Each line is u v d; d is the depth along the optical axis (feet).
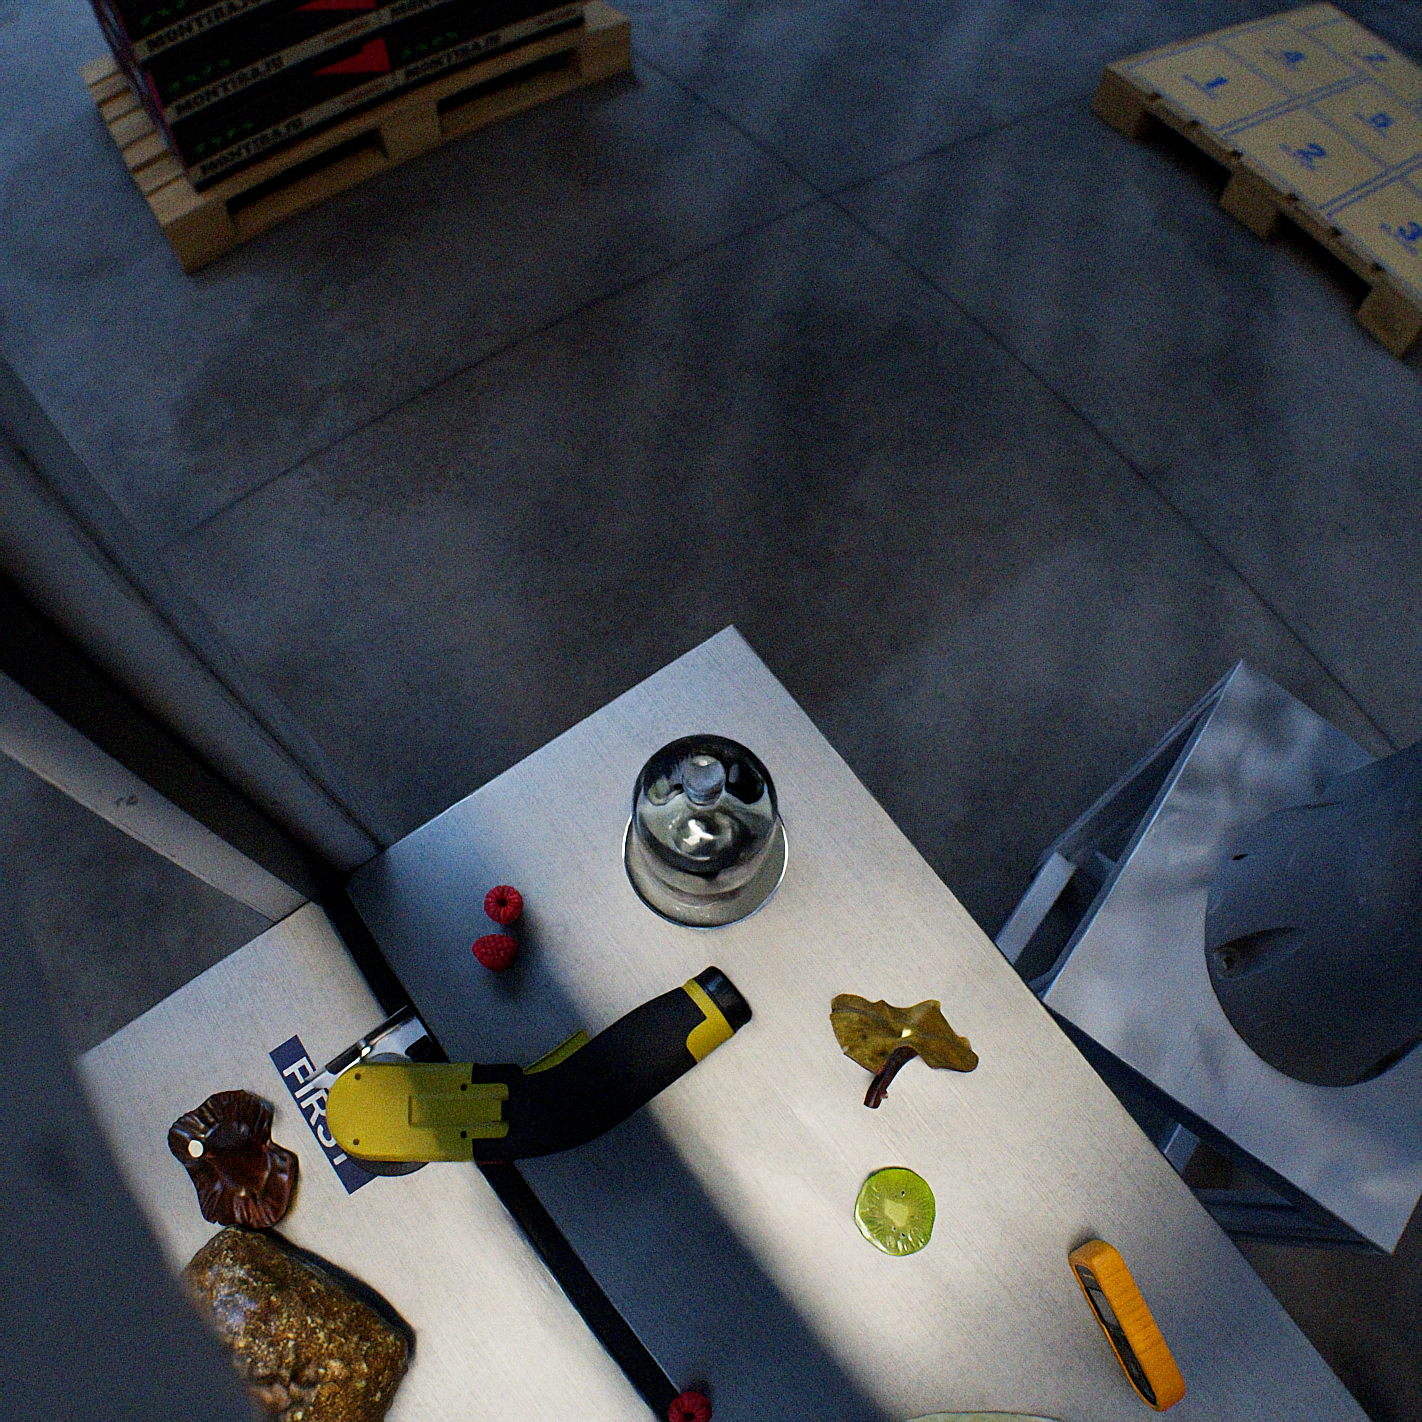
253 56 5.518
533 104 7.115
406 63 6.297
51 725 1.129
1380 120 6.967
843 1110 1.842
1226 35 7.338
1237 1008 2.356
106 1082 1.800
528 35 6.709
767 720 2.169
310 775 1.646
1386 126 6.934
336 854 1.913
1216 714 2.756
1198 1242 1.729
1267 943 2.303
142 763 1.271
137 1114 1.779
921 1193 1.752
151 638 1.148
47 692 1.052
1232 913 2.402
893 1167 1.798
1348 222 6.255
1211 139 6.587
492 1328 1.655
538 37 6.775
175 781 1.352
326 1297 1.531
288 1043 1.858
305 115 6.135
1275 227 6.757
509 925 1.975
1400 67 7.474
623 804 2.085
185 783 1.372
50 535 0.928
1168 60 7.032
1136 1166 1.795
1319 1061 2.231
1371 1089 2.313
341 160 6.772
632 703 2.178
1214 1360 1.629
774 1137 1.820
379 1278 1.682
